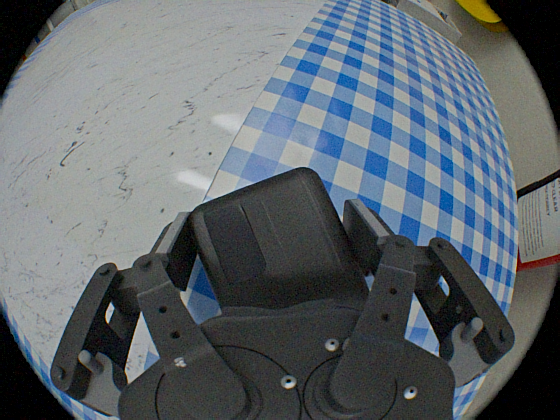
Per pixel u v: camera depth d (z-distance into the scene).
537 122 0.202
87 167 0.135
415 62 0.200
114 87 0.159
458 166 0.159
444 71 0.208
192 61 0.169
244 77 0.164
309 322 0.050
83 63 0.175
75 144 0.140
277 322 0.051
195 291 0.120
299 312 0.054
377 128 0.159
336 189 0.142
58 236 0.117
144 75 0.163
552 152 0.155
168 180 0.136
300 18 0.202
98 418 0.069
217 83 0.161
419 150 0.158
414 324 0.119
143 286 0.060
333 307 0.055
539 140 0.204
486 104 0.207
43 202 0.122
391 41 0.209
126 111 0.150
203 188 0.136
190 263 0.099
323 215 0.103
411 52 0.208
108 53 0.178
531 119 0.227
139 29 0.193
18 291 0.091
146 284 0.061
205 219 0.097
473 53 0.483
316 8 0.217
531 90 0.195
